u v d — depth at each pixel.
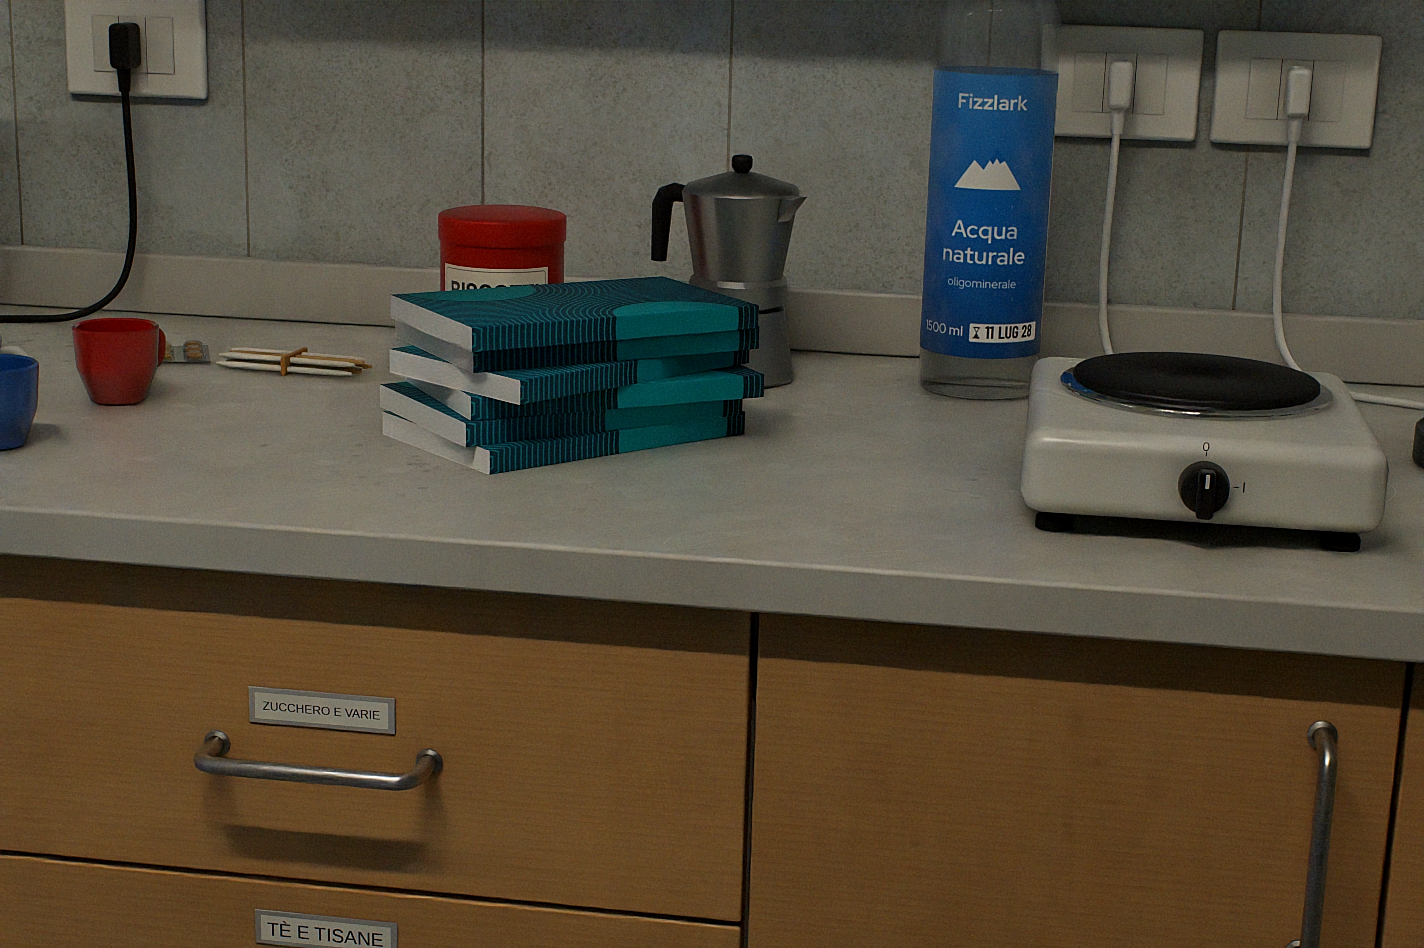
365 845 1.276
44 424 1.430
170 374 1.590
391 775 1.222
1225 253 1.682
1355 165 1.651
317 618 1.245
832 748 1.215
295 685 1.258
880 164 1.708
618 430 1.392
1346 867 1.184
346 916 1.290
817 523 1.249
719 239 1.574
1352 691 1.159
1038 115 1.532
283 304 1.798
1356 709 1.161
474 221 1.590
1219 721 1.175
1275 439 1.212
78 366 1.480
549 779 1.247
